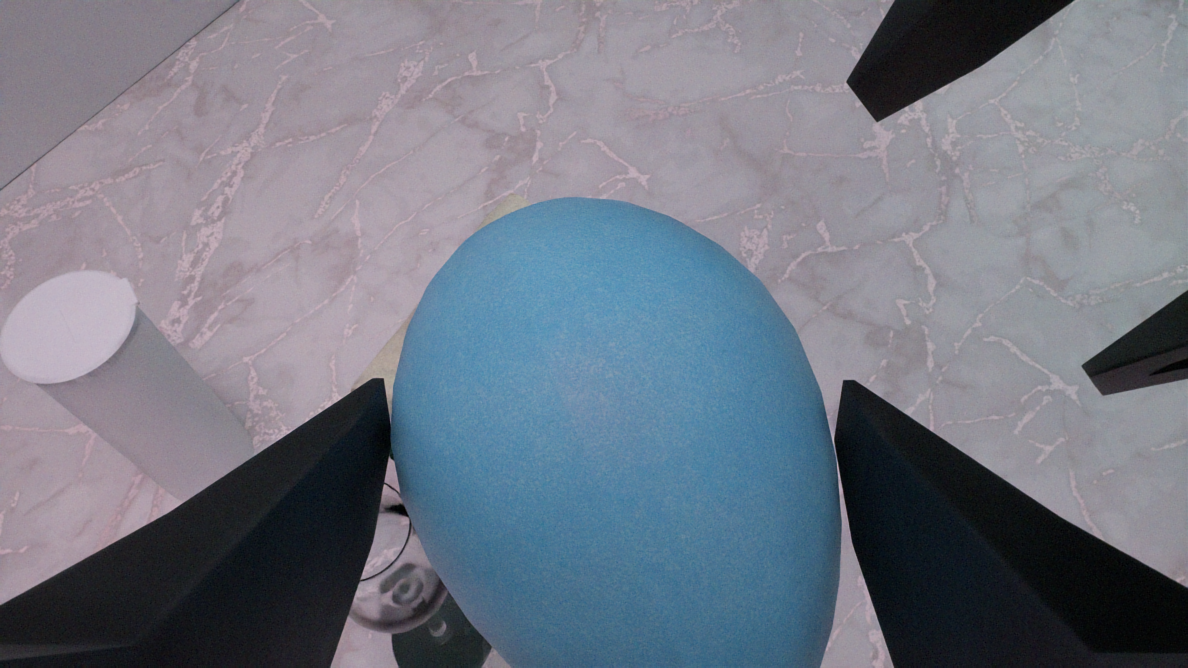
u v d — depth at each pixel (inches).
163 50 25.03
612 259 4.36
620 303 4.19
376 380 4.88
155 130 23.87
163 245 21.92
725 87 23.68
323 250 21.62
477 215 21.93
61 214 22.57
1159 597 3.07
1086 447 18.23
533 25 25.21
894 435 4.24
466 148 23.04
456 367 4.29
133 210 22.52
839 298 20.27
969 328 19.73
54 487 18.85
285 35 25.48
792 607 4.25
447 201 22.20
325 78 24.54
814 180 21.99
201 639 3.20
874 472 4.34
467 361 4.27
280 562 3.73
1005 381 19.05
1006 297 20.08
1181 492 17.67
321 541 4.10
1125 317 19.68
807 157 22.36
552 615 4.14
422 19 25.55
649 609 4.02
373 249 21.57
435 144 23.15
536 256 4.43
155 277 21.45
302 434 4.26
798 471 4.29
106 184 23.00
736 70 23.97
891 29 4.56
